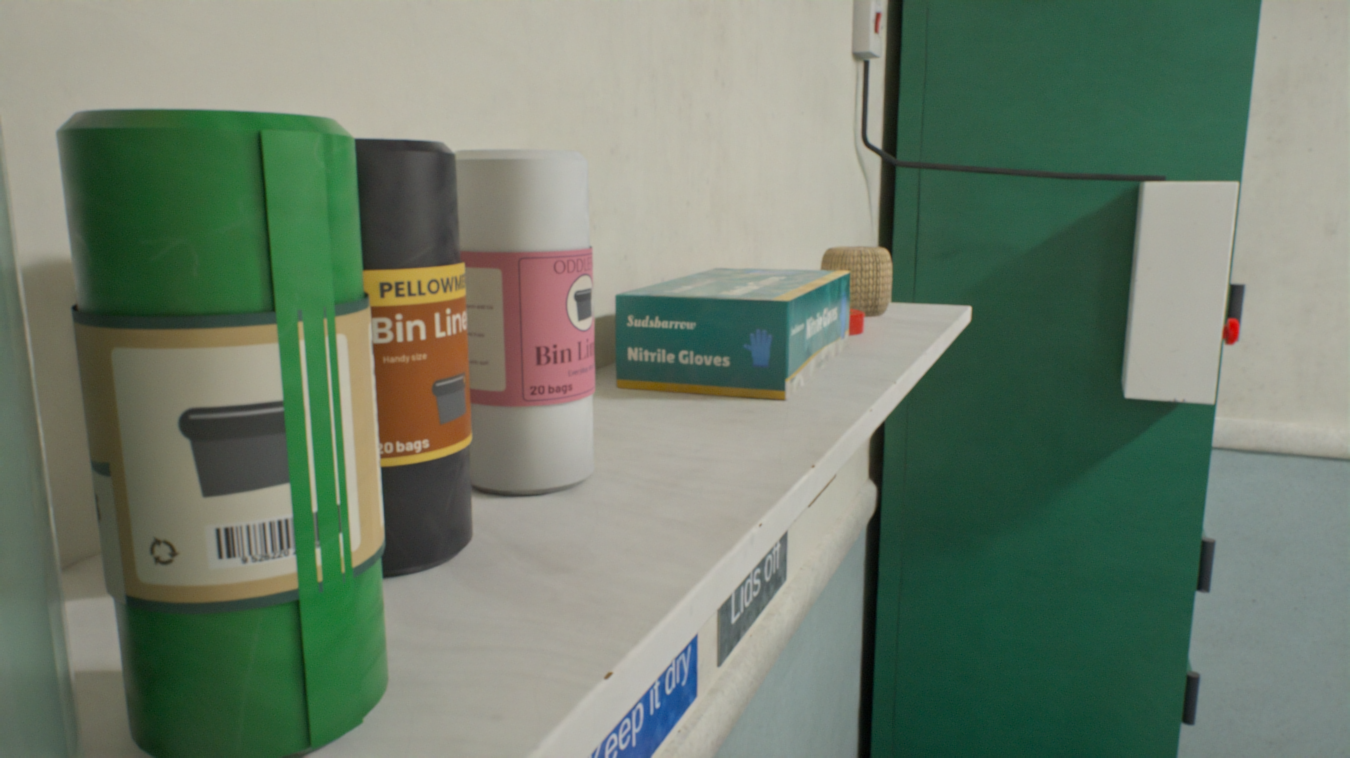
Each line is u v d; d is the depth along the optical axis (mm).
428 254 325
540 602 319
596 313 725
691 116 868
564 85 656
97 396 209
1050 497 1653
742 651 1121
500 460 422
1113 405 1588
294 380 212
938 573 1753
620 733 816
